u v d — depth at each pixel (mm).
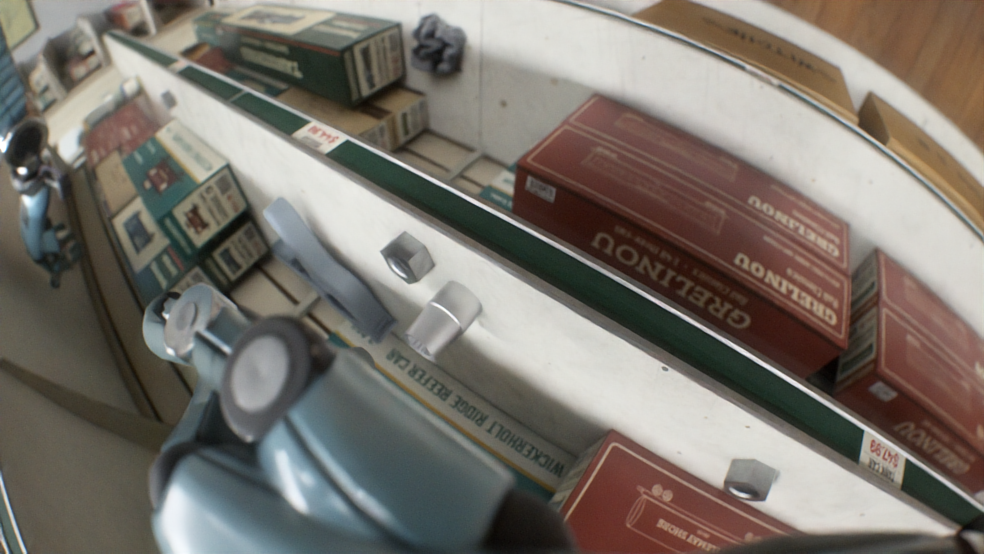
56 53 1658
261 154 332
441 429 54
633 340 184
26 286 289
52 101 1210
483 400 407
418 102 759
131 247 502
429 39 623
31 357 227
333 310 579
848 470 140
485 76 651
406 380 416
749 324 383
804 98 382
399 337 448
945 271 329
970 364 282
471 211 231
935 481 121
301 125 283
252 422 53
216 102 325
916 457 133
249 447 53
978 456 211
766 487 176
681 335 188
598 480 248
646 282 444
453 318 243
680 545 217
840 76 498
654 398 210
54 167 717
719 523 225
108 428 307
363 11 689
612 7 762
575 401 276
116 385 418
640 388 211
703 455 221
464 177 769
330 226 337
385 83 723
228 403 56
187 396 473
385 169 251
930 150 409
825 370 425
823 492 166
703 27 525
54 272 320
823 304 342
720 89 434
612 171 439
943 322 326
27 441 148
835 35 566
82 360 356
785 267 369
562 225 466
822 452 146
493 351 301
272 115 294
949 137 424
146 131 717
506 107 675
